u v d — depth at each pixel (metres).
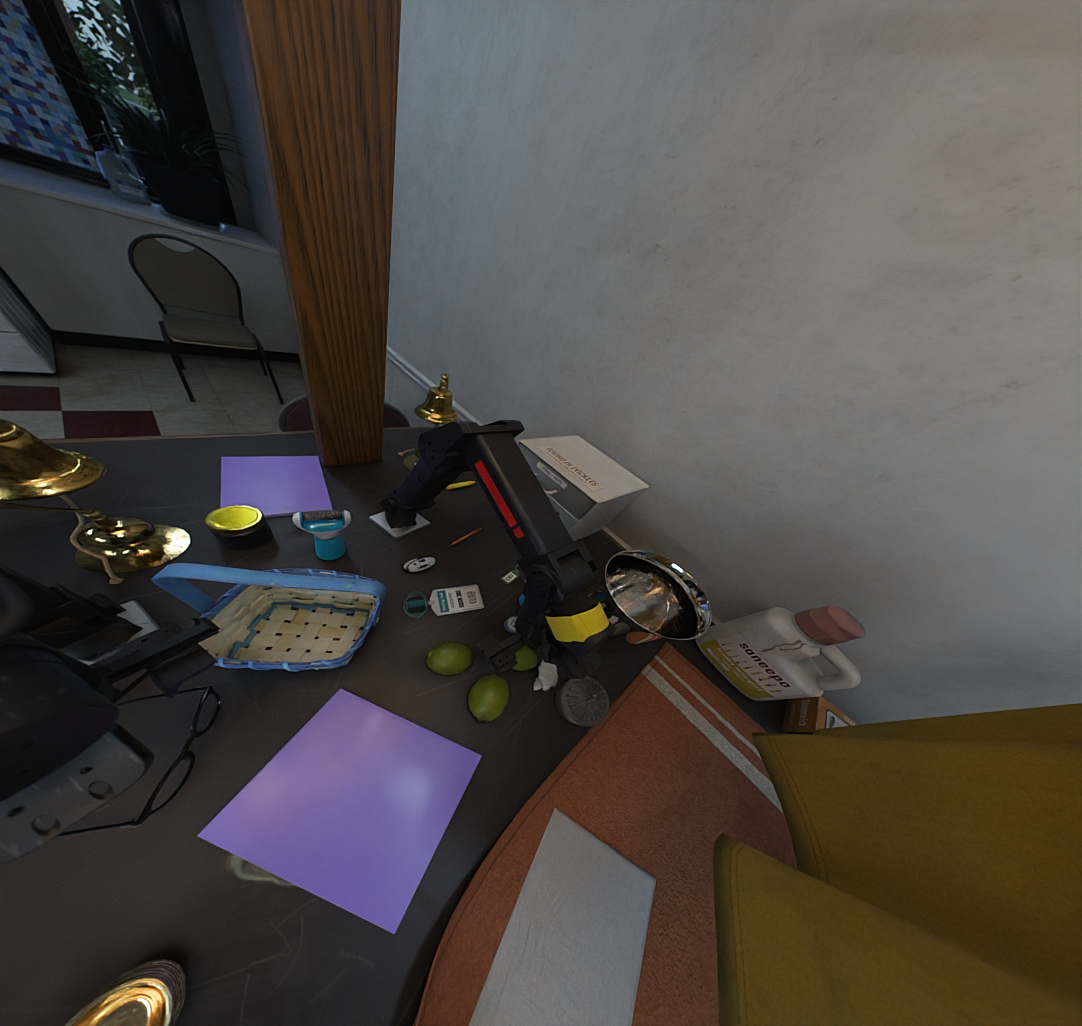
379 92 0.343
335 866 0.316
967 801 0.190
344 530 0.632
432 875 0.338
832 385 0.501
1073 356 0.358
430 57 0.794
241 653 0.423
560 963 0.319
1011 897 0.166
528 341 0.899
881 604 0.556
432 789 0.382
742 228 0.509
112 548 0.434
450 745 0.420
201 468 0.633
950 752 0.202
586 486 0.638
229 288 1.864
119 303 1.931
